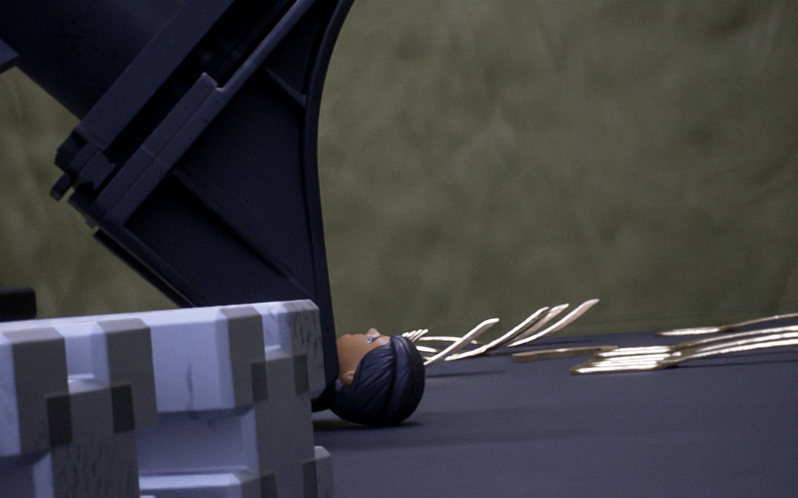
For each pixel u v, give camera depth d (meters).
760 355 0.793
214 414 0.295
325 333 0.577
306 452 0.320
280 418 0.311
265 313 0.318
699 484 0.374
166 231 0.566
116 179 0.546
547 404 0.618
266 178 0.572
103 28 0.572
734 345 0.799
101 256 1.255
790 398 0.562
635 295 1.147
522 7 1.167
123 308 1.250
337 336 1.211
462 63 1.181
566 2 1.157
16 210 1.274
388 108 1.198
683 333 1.038
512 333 0.966
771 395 0.579
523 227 1.170
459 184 1.184
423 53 1.189
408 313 1.196
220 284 0.570
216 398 0.294
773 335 0.798
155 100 0.587
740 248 1.134
